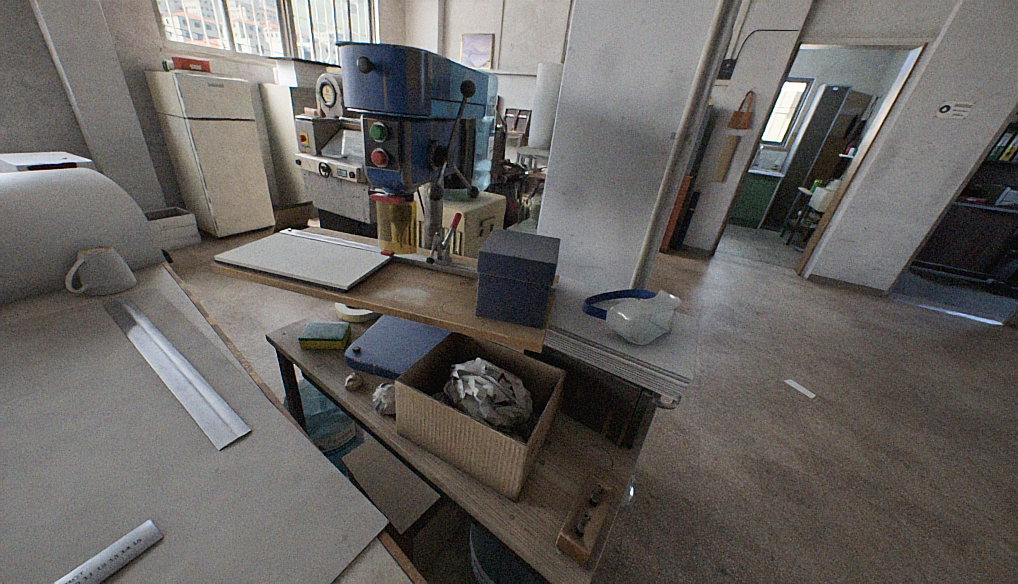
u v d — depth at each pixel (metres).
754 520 1.404
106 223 0.909
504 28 4.687
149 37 2.990
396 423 0.623
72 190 0.895
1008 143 4.097
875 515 1.470
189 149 3.031
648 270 0.966
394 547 0.430
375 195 0.641
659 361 0.582
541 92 1.010
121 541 0.406
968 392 2.295
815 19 3.248
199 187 3.184
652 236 0.919
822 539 1.361
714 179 3.922
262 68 3.787
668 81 0.797
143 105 3.081
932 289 3.969
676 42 0.766
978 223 4.318
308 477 0.496
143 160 3.084
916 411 2.081
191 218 3.164
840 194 3.599
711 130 3.959
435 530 0.997
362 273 0.676
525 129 4.891
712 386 2.117
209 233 3.438
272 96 3.735
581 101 0.902
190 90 2.832
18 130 2.559
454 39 5.083
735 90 3.626
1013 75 2.767
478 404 0.587
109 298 0.845
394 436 0.628
